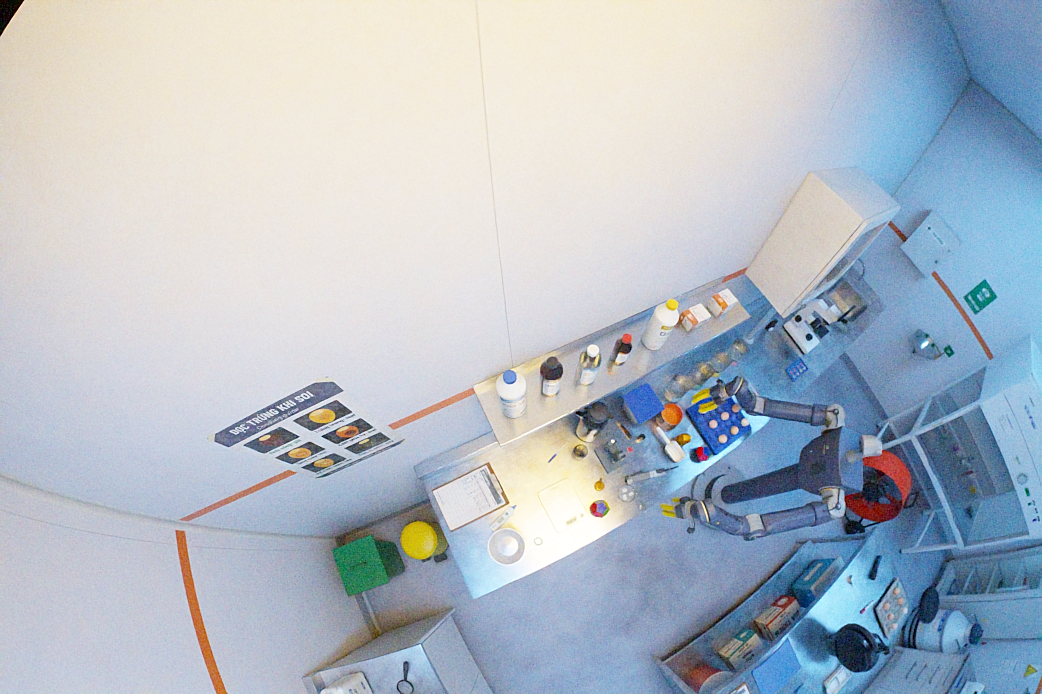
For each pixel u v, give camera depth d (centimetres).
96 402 33.7
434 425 124.2
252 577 111.4
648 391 165.5
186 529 86.9
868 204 86.1
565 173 57.1
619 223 76.4
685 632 188.8
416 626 172.3
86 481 41.1
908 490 161.0
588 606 201.6
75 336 24.2
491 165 49.2
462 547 142.2
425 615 195.7
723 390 143.0
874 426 257.4
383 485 156.6
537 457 162.7
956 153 103.7
